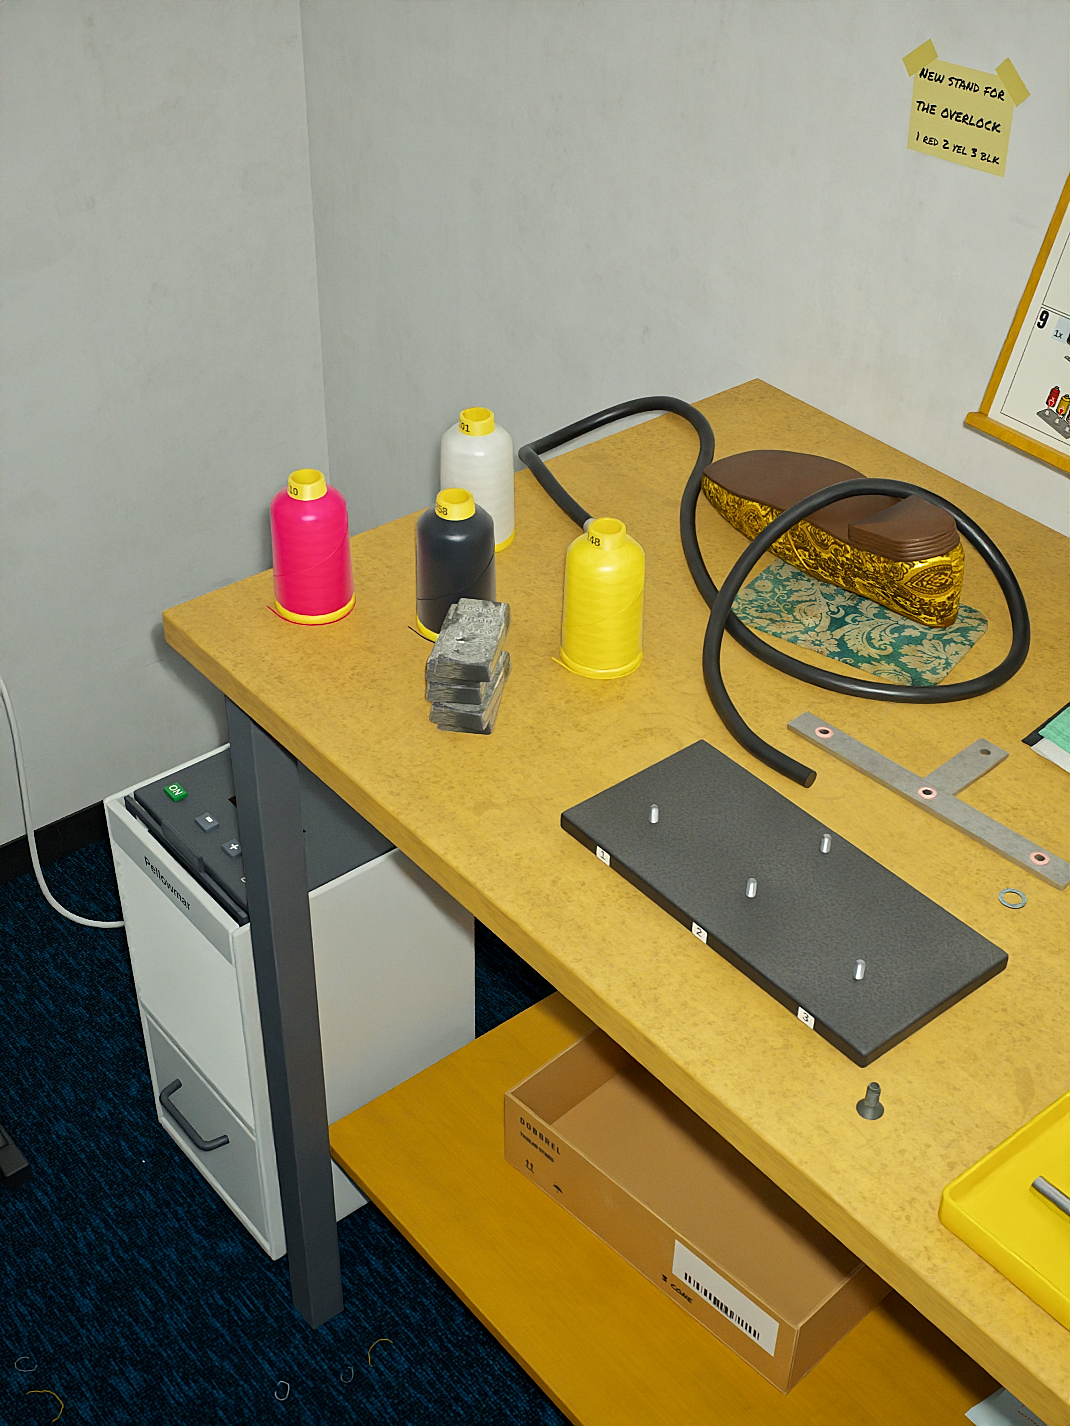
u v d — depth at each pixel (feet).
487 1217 5.644
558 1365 5.234
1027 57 4.432
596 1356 5.260
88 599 7.567
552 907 3.687
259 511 7.935
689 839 3.778
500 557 4.749
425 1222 5.625
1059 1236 3.051
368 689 4.273
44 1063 7.187
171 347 7.220
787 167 5.197
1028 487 4.952
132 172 6.729
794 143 5.141
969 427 5.035
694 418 5.285
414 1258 6.485
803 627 4.498
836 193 5.089
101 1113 6.990
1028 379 4.421
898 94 4.784
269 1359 6.150
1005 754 4.089
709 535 4.855
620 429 6.289
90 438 7.183
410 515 4.911
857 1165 3.175
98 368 7.049
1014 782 4.036
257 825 4.835
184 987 5.948
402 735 4.134
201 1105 6.340
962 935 3.562
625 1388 5.179
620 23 5.510
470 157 6.365
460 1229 5.606
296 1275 6.149
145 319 7.078
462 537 4.252
